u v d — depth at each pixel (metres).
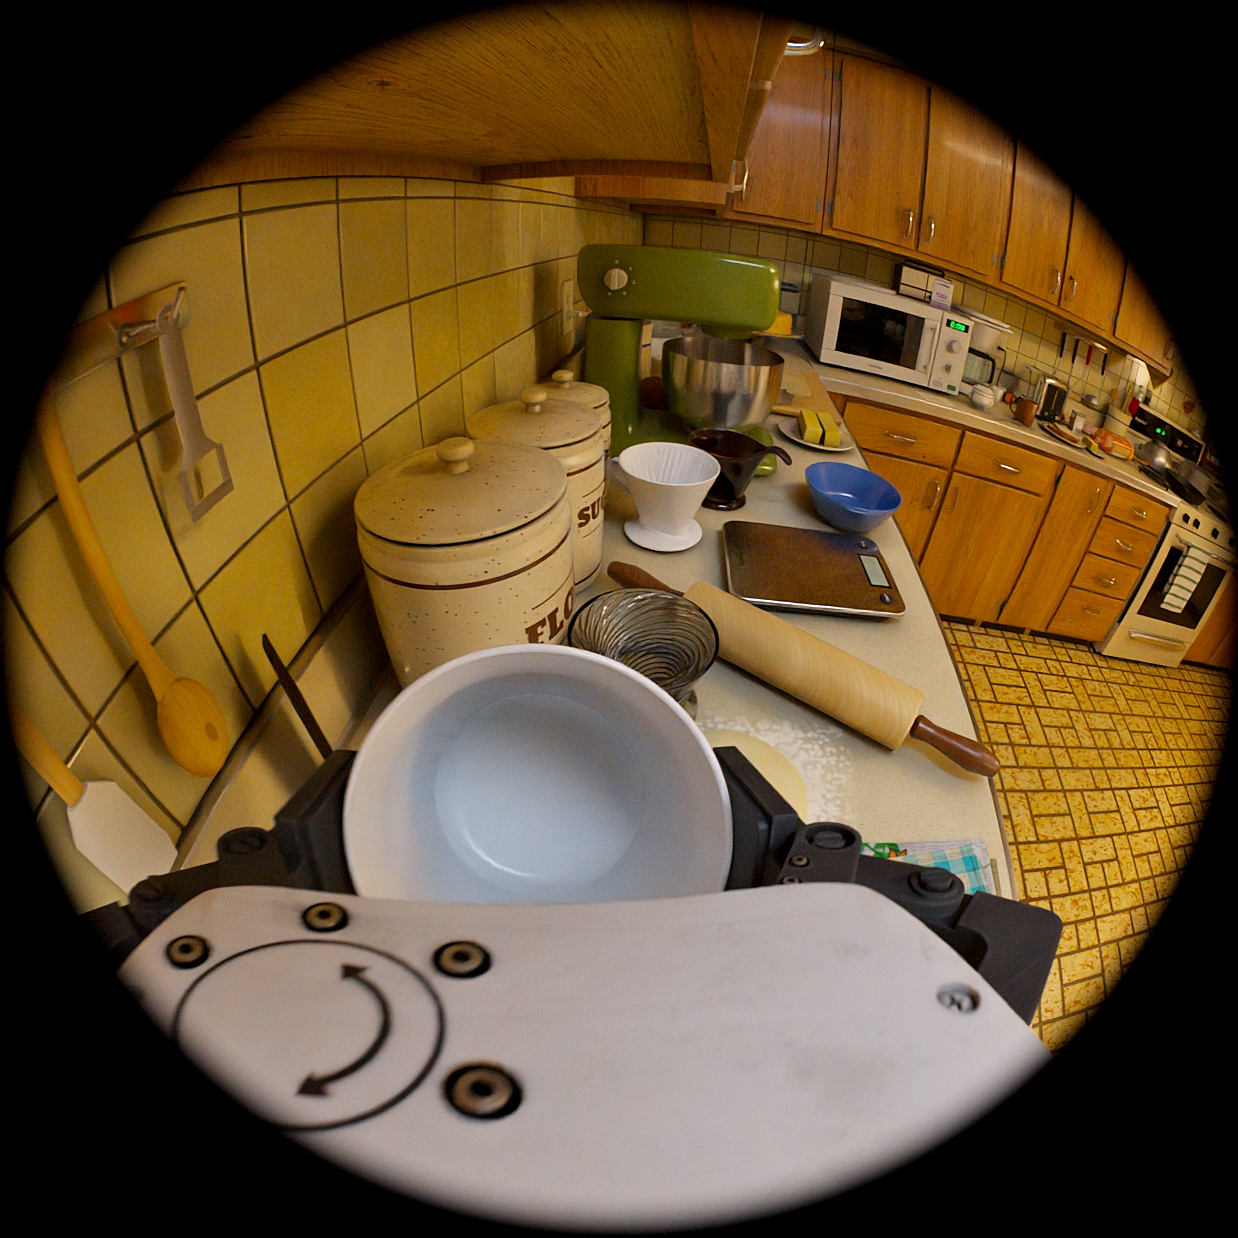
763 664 0.499
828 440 0.976
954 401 1.514
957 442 1.518
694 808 0.121
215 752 0.261
